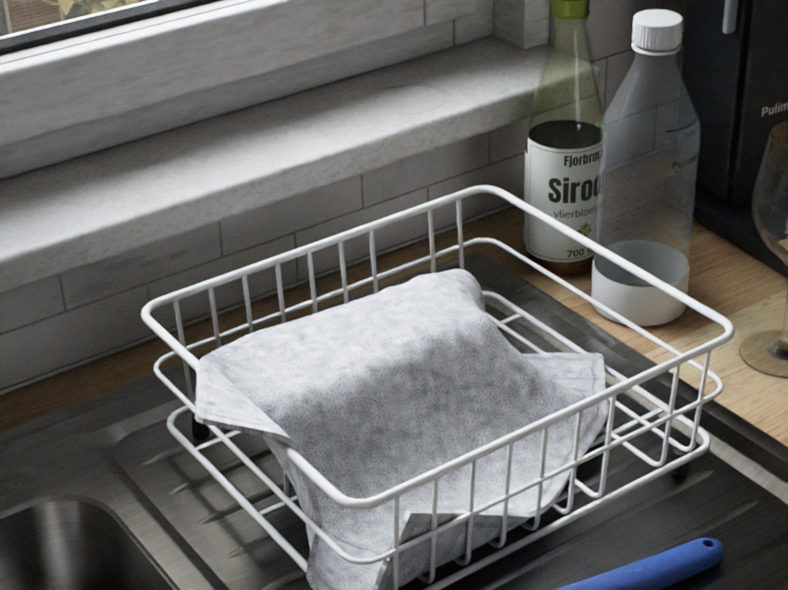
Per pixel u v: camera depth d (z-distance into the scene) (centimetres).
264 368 105.2
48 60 115.1
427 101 130.7
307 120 127.9
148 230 114.5
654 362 121.8
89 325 123.5
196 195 116.2
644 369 121.0
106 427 116.3
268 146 123.5
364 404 104.1
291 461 98.2
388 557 91.8
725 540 103.5
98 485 109.9
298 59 128.6
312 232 133.5
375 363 105.7
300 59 128.8
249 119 128.4
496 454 107.3
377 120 127.4
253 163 120.8
